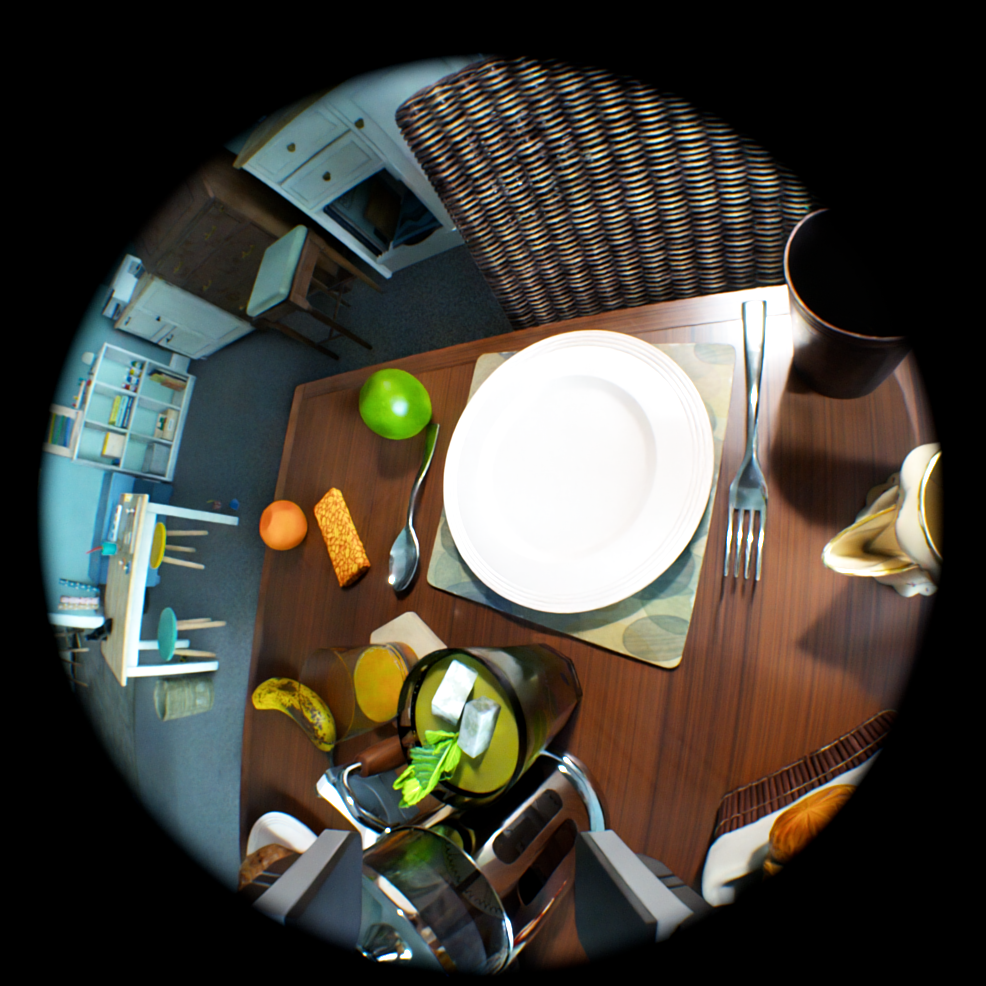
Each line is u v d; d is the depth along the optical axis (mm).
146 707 2752
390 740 266
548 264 447
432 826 196
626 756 275
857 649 212
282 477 583
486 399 368
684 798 250
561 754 289
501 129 326
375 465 471
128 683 3094
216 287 1981
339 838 65
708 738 250
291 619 515
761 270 371
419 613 399
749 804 204
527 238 422
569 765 282
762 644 243
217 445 2559
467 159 359
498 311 1402
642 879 51
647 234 381
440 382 435
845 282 212
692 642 266
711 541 270
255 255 1717
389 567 416
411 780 200
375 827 210
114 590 1890
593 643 303
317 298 2142
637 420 299
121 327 2434
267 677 529
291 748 479
